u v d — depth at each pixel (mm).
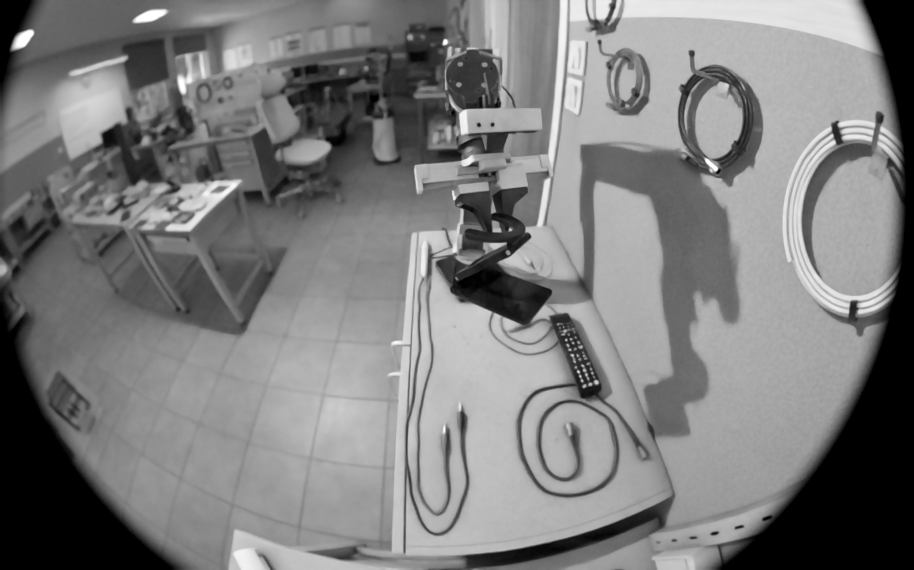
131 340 1096
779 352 149
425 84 3716
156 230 1047
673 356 333
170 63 5014
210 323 1401
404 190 2949
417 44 7384
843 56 70
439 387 463
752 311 204
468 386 464
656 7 338
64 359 661
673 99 349
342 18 6881
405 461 338
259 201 2792
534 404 422
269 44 7000
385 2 6758
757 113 201
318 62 7385
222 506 522
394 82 7875
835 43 75
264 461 781
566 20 658
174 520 341
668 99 361
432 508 271
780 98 164
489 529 238
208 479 607
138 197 1320
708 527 103
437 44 7017
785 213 157
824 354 89
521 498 278
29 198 1401
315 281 1823
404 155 3803
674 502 203
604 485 269
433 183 361
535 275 714
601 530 338
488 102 303
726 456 162
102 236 1891
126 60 3524
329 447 908
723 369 227
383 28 7112
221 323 1417
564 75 733
